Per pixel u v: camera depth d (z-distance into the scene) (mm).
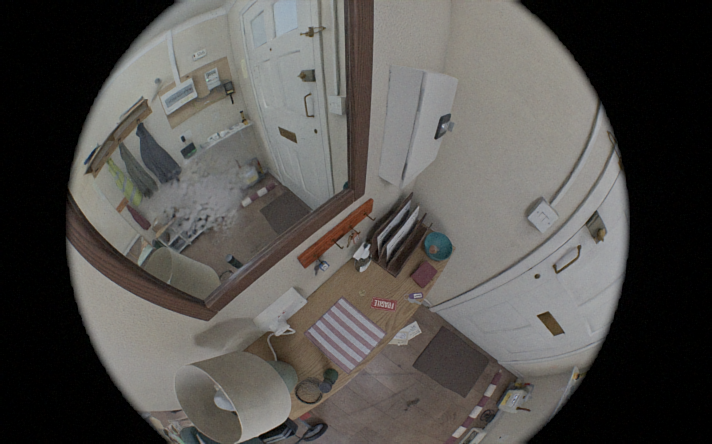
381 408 771
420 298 522
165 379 140
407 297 531
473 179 461
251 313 337
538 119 180
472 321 888
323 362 415
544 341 363
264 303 357
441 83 206
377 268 597
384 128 296
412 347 1064
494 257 540
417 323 1176
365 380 932
